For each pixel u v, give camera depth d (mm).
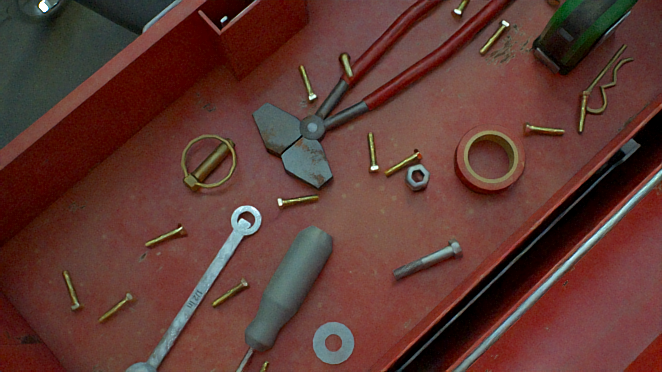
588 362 466
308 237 563
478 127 593
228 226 596
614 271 481
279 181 604
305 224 597
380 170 599
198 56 586
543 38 597
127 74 525
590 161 588
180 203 600
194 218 598
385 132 612
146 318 582
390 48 627
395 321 581
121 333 580
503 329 475
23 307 584
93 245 594
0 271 590
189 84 614
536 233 805
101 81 513
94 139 566
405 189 602
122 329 580
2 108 1784
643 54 625
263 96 618
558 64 612
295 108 616
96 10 1312
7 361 495
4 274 589
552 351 471
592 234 491
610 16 555
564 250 513
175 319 576
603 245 484
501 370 469
